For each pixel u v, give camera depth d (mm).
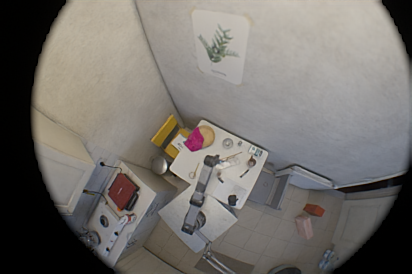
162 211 1046
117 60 702
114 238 606
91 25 409
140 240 986
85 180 441
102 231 591
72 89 459
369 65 291
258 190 1349
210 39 623
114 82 756
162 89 1324
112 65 682
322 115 622
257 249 1260
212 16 505
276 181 1820
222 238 1370
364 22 209
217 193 1109
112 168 957
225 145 1341
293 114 750
